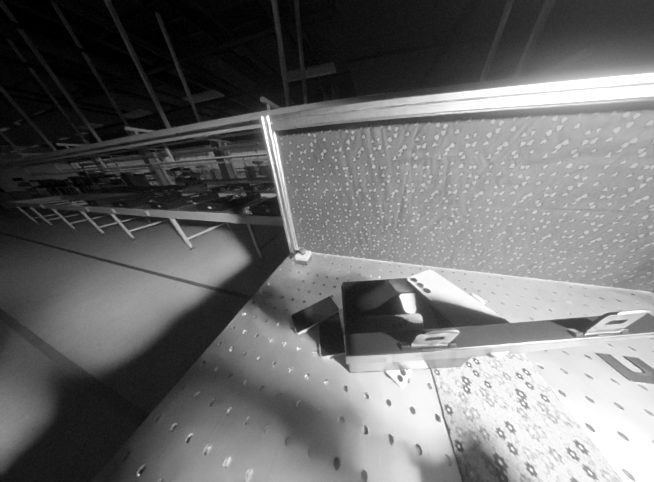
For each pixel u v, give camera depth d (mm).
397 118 432
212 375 341
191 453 241
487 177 452
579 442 233
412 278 296
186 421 275
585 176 390
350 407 290
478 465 222
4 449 667
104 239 3037
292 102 5300
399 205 570
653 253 437
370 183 554
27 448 672
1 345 1114
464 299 242
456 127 410
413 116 414
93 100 6101
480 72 6378
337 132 492
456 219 543
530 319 435
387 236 656
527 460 222
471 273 631
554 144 375
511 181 441
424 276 300
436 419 277
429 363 314
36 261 2300
